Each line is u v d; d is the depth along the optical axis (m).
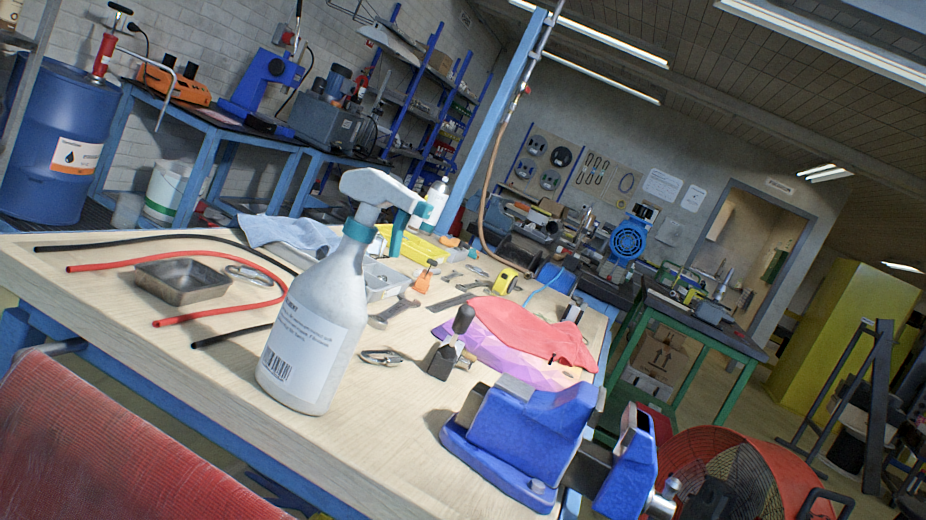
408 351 0.979
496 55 8.348
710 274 10.548
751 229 10.357
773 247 9.634
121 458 0.585
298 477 0.667
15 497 0.614
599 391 0.755
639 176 8.165
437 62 5.623
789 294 7.840
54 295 0.691
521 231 3.190
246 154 4.383
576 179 8.358
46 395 0.605
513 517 0.657
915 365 7.874
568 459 0.709
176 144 3.709
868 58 3.512
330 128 3.948
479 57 7.785
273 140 3.469
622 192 8.180
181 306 0.773
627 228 2.862
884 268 14.488
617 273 2.969
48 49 2.709
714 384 6.883
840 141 5.805
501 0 6.505
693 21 4.542
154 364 0.665
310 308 0.647
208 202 3.952
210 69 3.674
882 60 3.531
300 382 0.654
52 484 0.604
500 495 0.688
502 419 0.724
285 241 1.124
